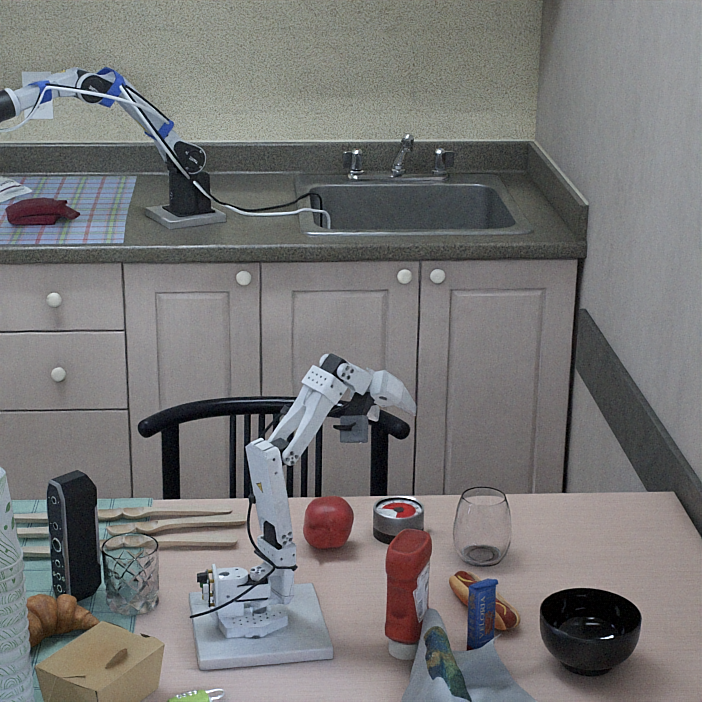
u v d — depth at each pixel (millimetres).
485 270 3223
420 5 3616
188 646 2031
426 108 3706
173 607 2128
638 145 2767
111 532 2313
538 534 2350
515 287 3241
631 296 2832
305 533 2264
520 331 3279
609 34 2975
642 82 2734
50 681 1851
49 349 3218
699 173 2399
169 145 3210
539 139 3695
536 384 3329
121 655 1880
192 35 3604
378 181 3628
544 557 2280
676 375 2542
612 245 2974
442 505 2442
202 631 2034
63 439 3295
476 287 3235
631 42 2807
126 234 3198
